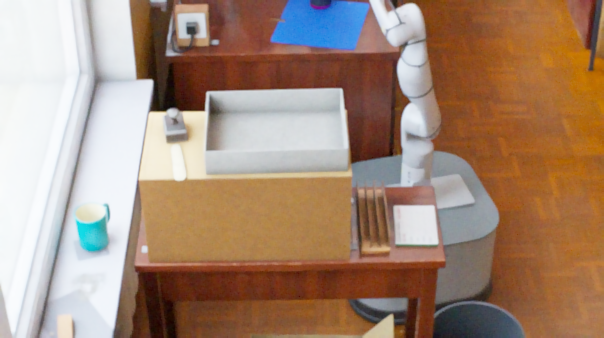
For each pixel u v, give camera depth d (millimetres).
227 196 2692
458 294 3589
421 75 3220
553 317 3611
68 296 2672
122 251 2799
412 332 3278
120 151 3130
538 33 5032
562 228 3962
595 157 4291
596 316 3609
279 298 2898
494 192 4130
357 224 2916
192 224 2741
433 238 2855
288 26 3709
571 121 4483
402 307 3561
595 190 4130
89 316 2618
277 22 3739
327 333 3578
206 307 3680
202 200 2699
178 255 2799
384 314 3574
